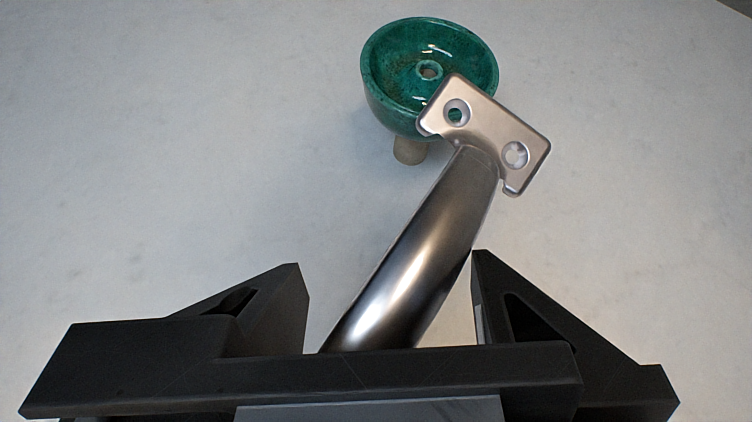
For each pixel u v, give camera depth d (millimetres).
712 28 402
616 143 333
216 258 270
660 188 317
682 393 254
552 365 66
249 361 72
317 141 315
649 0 413
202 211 284
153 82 328
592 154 327
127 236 272
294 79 339
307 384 68
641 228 301
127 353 76
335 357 71
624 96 356
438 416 64
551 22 390
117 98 319
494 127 154
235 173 298
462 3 393
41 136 300
